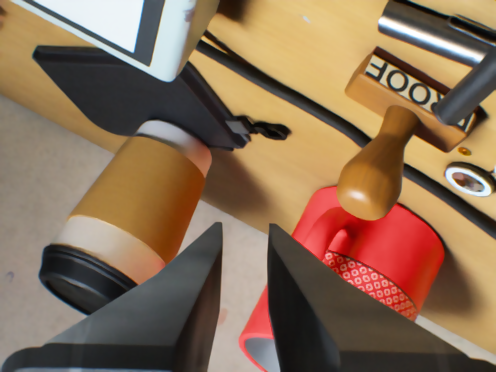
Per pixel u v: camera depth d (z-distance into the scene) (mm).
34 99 791
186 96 675
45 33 707
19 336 766
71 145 813
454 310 773
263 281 803
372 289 666
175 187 691
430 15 523
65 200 800
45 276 673
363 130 637
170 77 565
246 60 631
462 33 517
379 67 562
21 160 804
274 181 734
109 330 222
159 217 681
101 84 711
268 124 678
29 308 773
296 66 614
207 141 710
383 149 553
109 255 663
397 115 563
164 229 683
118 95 713
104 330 222
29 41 724
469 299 750
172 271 254
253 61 628
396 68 564
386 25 525
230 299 796
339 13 559
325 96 625
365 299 242
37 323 770
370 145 557
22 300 774
